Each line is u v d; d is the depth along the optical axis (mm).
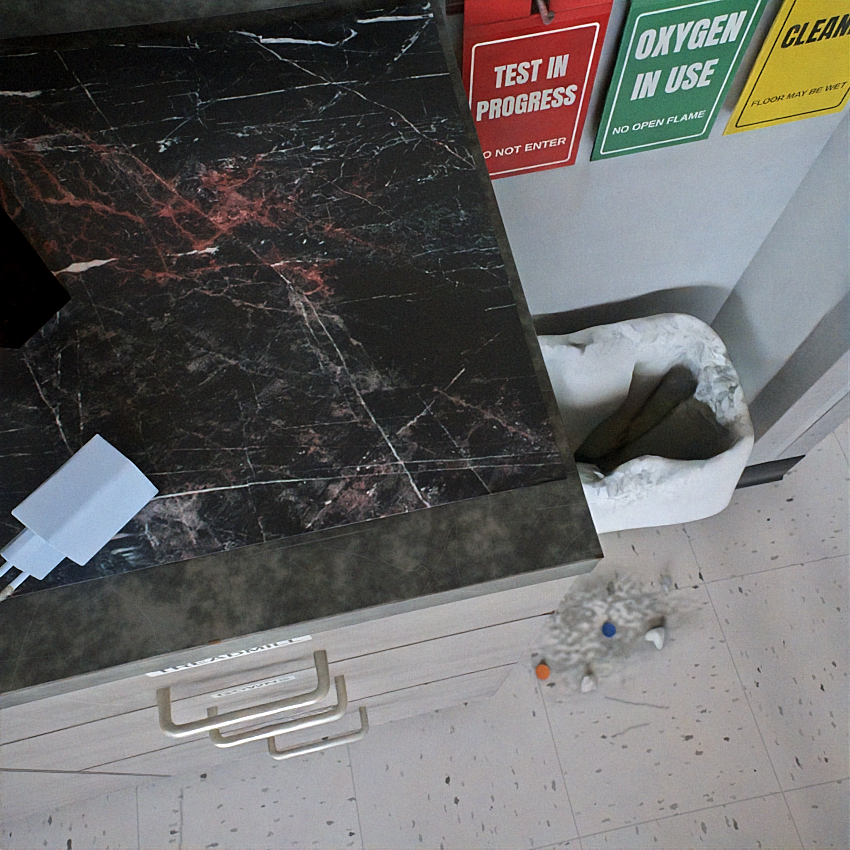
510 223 952
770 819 1243
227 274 533
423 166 568
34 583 456
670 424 1201
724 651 1331
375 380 505
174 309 522
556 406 502
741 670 1321
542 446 489
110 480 429
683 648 1332
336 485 478
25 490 476
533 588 529
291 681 653
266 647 507
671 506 1077
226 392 501
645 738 1280
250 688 634
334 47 607
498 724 1284
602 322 1224
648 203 978
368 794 1246
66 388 500
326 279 532
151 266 534
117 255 537
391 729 1280
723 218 1044
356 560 464
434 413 497
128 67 596
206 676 550
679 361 1177
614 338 1137
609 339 1135
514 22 663
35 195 553
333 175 564
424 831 1229
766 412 1190
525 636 719
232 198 555
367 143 575
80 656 443
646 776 1260
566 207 948
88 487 427
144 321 519
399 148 573
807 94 819
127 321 518
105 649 445
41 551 428
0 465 481
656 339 1134
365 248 542
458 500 476
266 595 456
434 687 925
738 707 1300
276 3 619
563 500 479
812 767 1270
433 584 459
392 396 501
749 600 1363
